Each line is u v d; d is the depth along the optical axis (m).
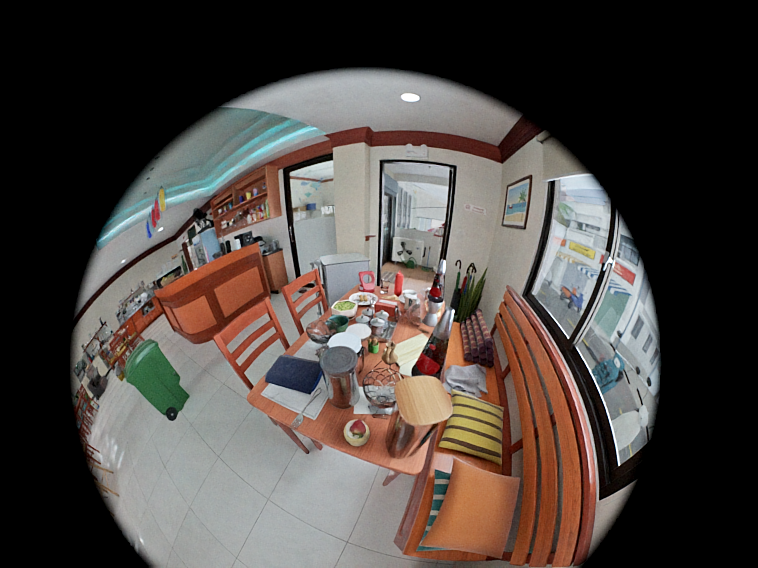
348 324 0.874
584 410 0.305
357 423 0.497
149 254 2.267
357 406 0.608
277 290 3.076
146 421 1.058
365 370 0.725
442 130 0.662
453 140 0.771
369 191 1.689
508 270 1.181
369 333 0.715
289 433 0.874
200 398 1.426
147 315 2.934
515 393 0.883
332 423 0.563
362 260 1.514
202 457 1.004
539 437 0.498
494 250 1.535
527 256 0.820
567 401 0.392
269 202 1.875
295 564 0.588
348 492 0.986
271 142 0.972
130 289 2.019
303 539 0.731
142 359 0.768
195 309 1.755
